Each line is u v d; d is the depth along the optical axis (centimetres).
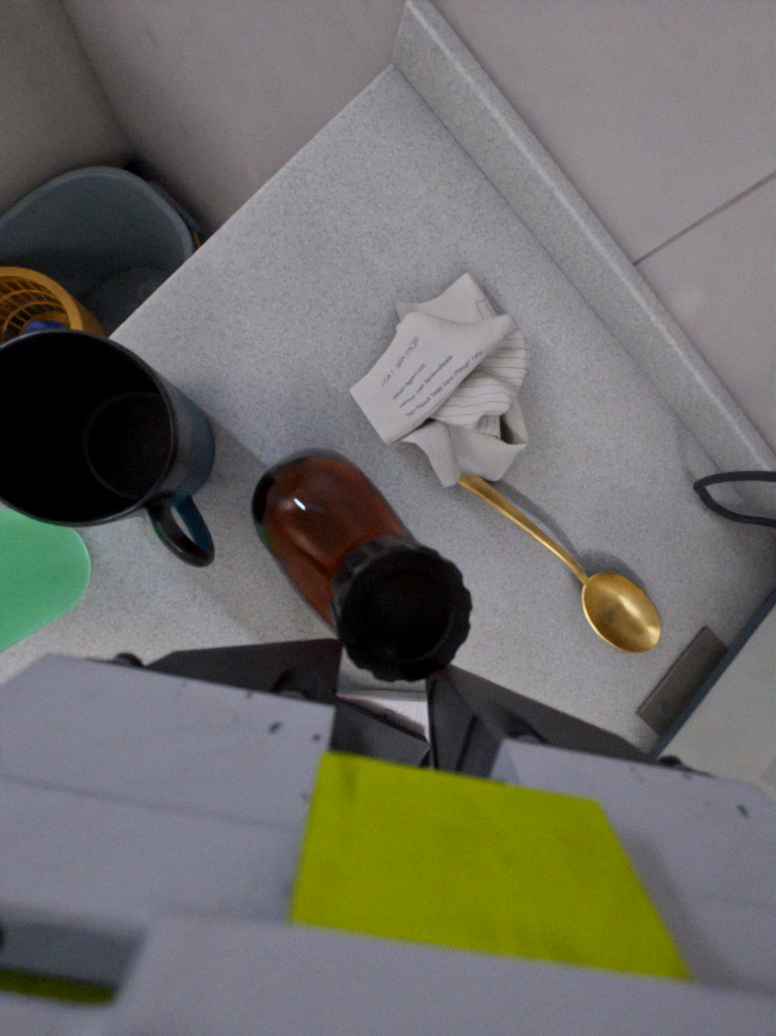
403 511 31.2
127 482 26.6
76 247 82.0
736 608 38.8
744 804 6.2
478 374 27.3
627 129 23.5
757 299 25.7
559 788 5.8
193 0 38.8
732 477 29.8
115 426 26.2
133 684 5.9
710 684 37.7
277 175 27.6
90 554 27.1
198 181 71.5
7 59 55.9
